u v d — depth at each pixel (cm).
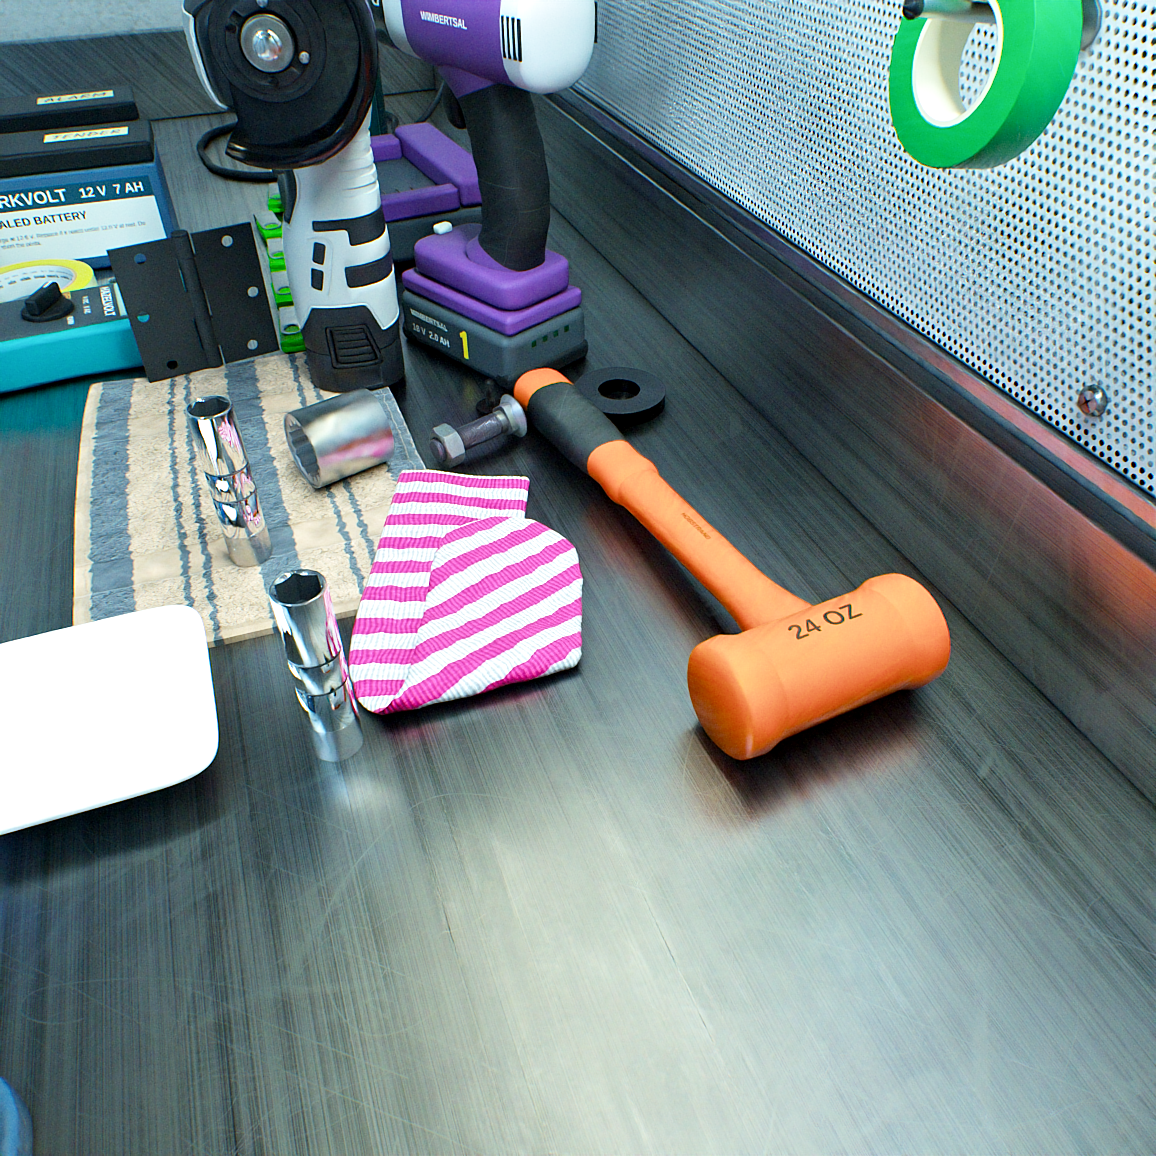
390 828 38.6
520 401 60.4
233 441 46.1
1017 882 36.5
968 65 40.8
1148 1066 31.4
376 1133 30.1
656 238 70.7
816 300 53.9
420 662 43.6
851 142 49.7
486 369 65.1
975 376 42.2
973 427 43.8
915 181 43.1
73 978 34.1
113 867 37.4
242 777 40.6
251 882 36.9
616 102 71.2
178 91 112.6
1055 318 37.5
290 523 53.3
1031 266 38.0
